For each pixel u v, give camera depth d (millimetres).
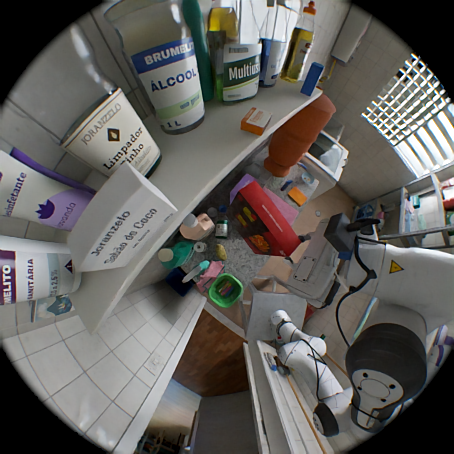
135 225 90
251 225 340
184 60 64
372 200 1239
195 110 127
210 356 1249
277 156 615
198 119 143
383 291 84
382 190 1091
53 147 73
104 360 221
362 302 816
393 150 658
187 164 144
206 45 81
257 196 286
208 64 111
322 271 176
